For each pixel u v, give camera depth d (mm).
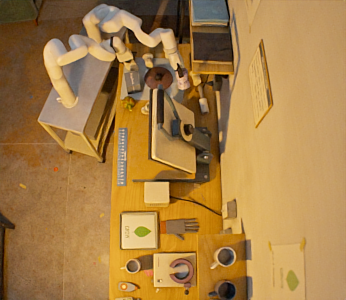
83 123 2092
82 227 2628
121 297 1735
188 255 1781
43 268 2497
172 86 2180
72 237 2596
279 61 945
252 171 1274
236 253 1335
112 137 2897
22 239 2566
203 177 1948
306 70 754
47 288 2443
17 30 3287
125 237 1845
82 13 3370
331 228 627
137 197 1930
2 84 3051
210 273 1305
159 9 3409
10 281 2439
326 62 646
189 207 1921
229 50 1594
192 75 2151
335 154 622
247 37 1313
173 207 1918
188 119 1763
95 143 2643
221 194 1953
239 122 1500
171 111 1625
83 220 2647
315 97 712
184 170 1686
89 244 2584
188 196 1943
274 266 970
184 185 1964
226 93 1809
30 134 2881
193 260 1773
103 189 2741
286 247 879
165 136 1394
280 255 923
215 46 1600
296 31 798
